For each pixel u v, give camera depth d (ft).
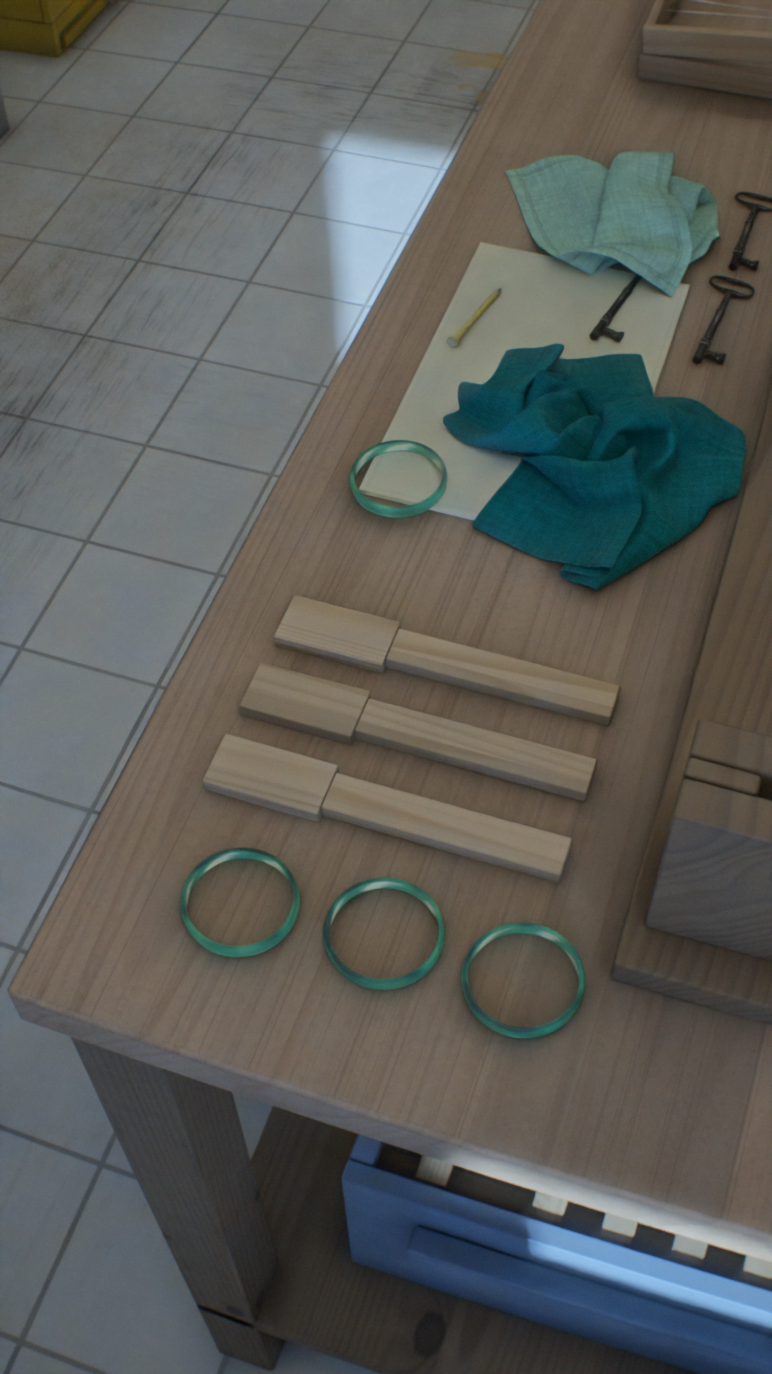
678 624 3.072
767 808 2.302
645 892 2.626
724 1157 2.398
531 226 3.879
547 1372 4.126
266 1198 4.458
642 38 4.461
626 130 4.154
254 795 2.809
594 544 3.142
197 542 6.958
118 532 7.009
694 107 4.224
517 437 3.253
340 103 9.162
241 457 7.287
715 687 2.892
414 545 3.219
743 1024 2.539
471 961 2.619
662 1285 3.585
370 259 8.198
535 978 2.604
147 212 8.521
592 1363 4.137
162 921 2.688
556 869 2.697
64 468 7.275
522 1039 2.535
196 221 8.453
